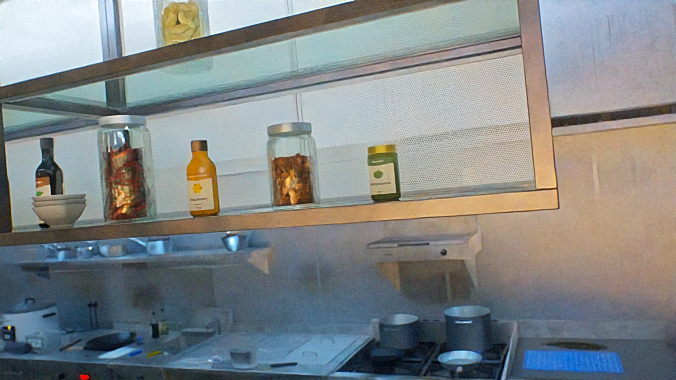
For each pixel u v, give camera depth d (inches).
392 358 116.61
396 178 39.38
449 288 132.16
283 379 116.34
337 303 144.18
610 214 117.99
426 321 132.29
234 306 157.15
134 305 172.17
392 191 39.10
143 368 130.25
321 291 145.98
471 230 126.20
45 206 50.10
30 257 177.45
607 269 118.42
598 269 119.13
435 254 115.02
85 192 66.69
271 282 152.09
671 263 113.60
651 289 115.15
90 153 66.24
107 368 135.63
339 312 144.00
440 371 111.67
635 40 74.35
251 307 154.86
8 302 195.80
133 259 156.67
